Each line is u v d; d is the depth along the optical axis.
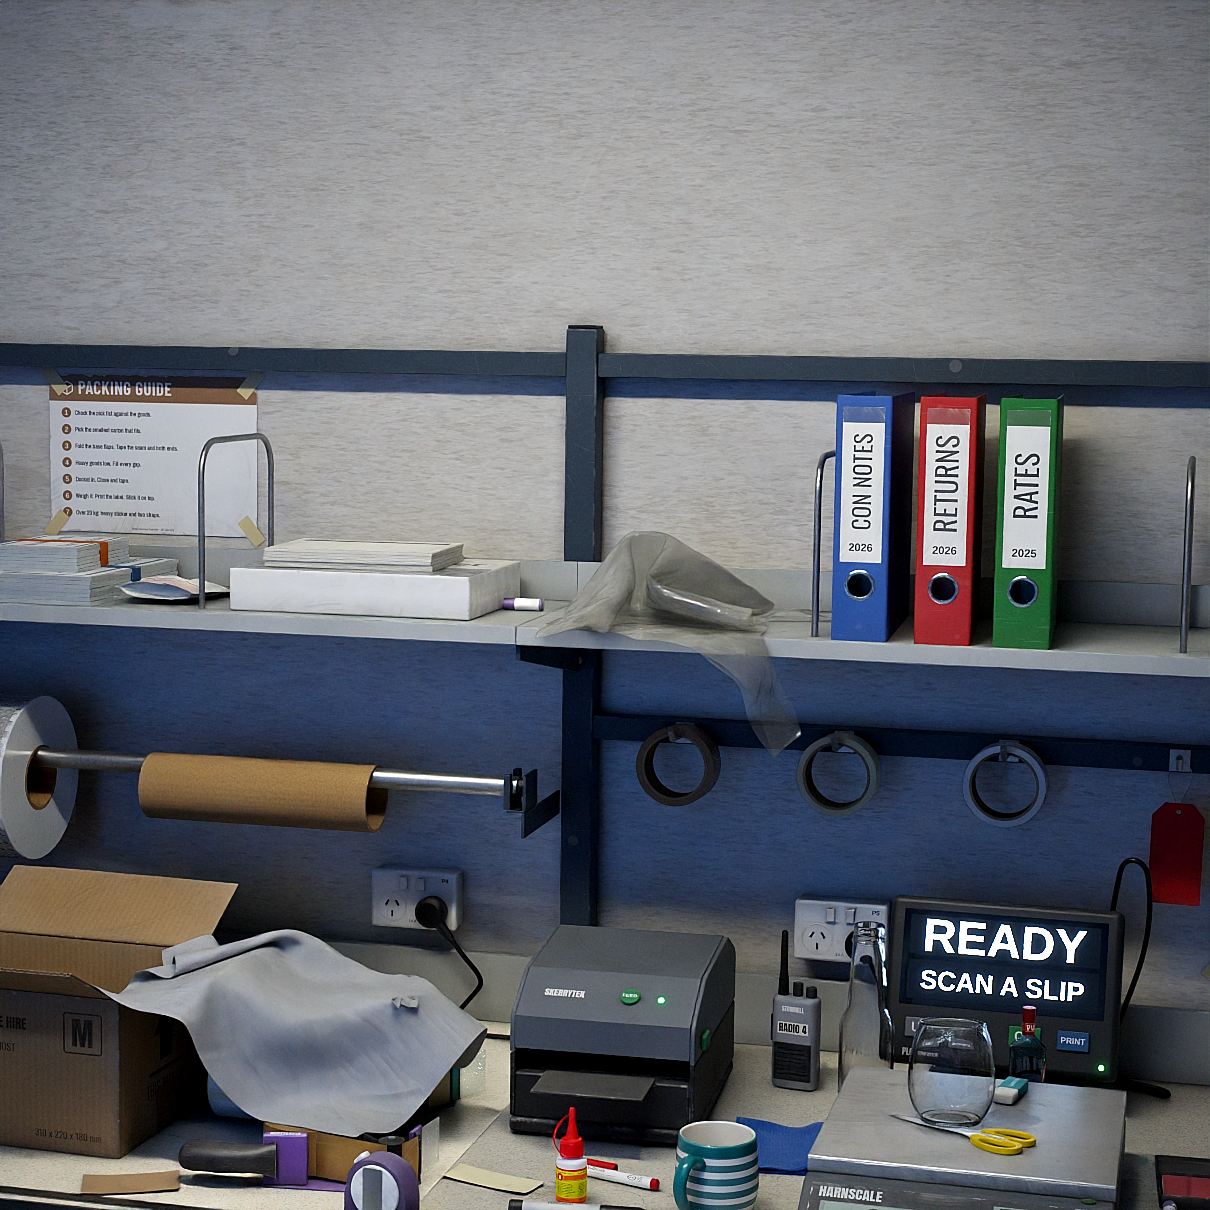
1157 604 2.766
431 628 2.708
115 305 3.112
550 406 2.979
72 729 3.094
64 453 3.151
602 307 2.948
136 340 3.110
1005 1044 2.720
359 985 2.647
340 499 3.063
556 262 2.957
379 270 3.016
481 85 2.956
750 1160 2.354
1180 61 2.745
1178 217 2.765
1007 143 2.804
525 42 2.936
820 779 2.945
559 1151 2.415
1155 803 2.845
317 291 3.040
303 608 2.776
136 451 3.125
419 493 3.035
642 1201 2.437
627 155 2.919
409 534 3.045
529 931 3.063
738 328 2.908
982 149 2.812
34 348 3.100
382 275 3.016
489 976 3.058
